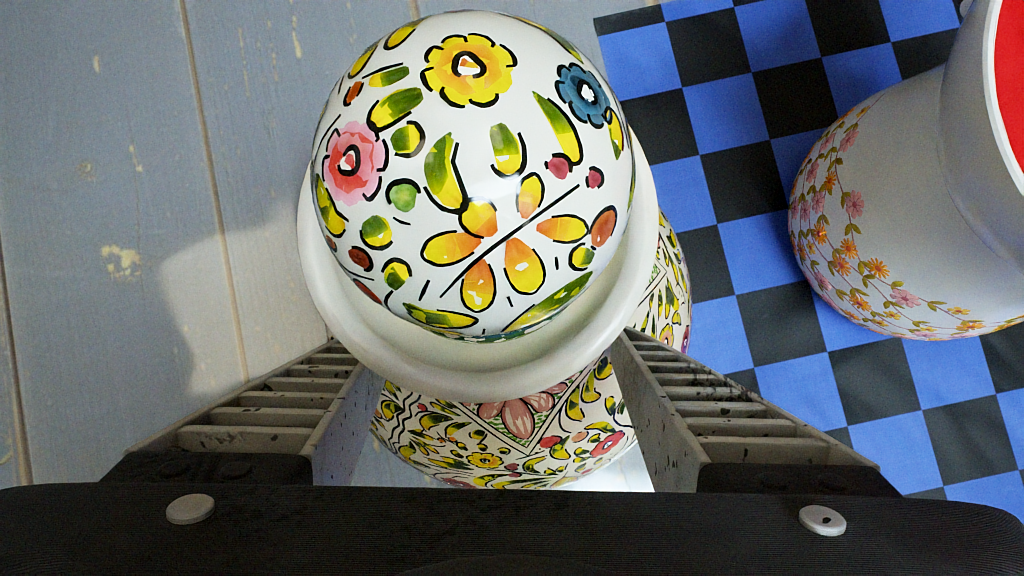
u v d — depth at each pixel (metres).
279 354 0.366
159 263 0.373
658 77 0.377
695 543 0.085
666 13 0.381
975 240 0.233
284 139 0.380
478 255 0.079
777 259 0.363
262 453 0.115
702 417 0.137
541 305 0.086
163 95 0.384
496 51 0.080
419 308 0.085
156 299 0.371
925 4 0.378
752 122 0.372
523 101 0.078
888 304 0.297
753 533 0.088
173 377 0.366
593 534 0.086
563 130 0.079
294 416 0.133
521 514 0.090
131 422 0.364
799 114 0.372
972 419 0.351
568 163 0.079
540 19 0.384
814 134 0.371
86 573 0.077
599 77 0.087
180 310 0.370
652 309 0.227
